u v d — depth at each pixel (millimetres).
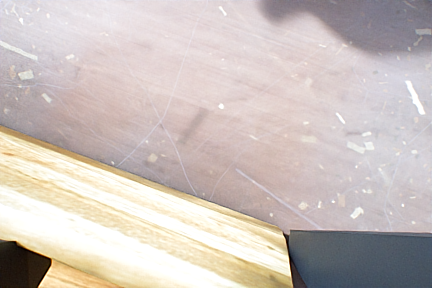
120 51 115
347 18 102
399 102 105
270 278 83
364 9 101
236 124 115
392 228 115
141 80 116
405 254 58
